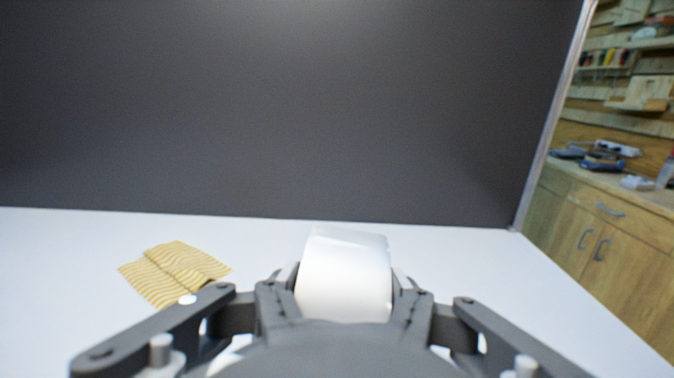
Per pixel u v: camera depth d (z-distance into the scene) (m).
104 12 0.684
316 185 0.860
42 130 0.789
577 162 1.611
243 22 0.695
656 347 1.045
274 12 0.688
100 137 0.798
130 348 0.072
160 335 0.079
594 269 1.310
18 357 0.440
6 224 0.788
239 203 0.880
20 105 0.763
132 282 0.604
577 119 1.892
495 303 0.609
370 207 0.890
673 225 1.012
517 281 0.683
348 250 0.161
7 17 0.686
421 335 0.073
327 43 0.714
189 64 0.729
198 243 0.755
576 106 1.930
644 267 1.099
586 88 1.834
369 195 0.875
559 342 0.524
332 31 0.704
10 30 0.696
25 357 0.440
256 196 0.872
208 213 0.892
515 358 0.084
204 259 0.687
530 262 0.761
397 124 0.793
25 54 0.717
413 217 0.906
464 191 0.873
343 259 0.155
